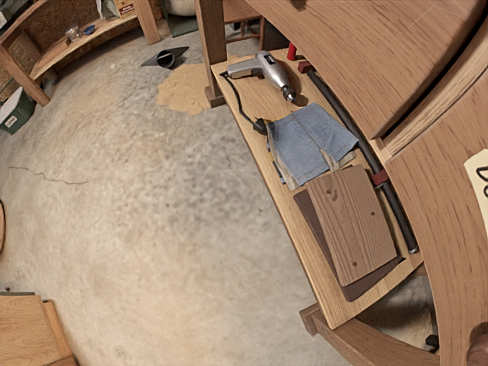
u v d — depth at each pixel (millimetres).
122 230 702
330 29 117
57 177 775
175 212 727
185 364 540
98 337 547
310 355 551
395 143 128
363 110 128
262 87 614
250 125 566
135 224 711
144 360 533
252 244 692
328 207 451
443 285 85
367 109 124
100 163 795
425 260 104
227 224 714
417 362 139
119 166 788
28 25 523
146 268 659
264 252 683
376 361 204
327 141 543
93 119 879
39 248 654
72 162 800
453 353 58
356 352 262
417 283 613
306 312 570
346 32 105
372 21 81
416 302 584
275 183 511
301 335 581
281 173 516
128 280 641
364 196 458
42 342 363
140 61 1013
